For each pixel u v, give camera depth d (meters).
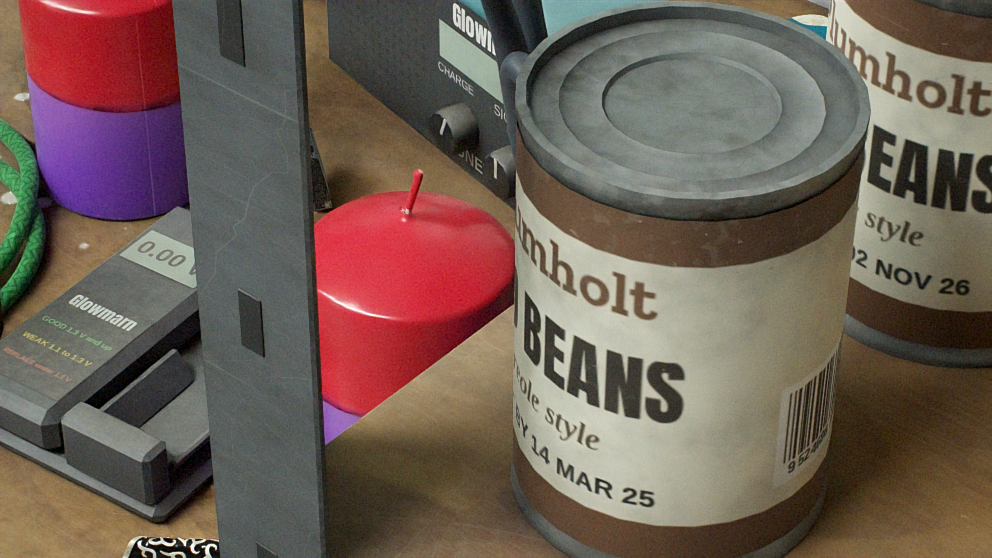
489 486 0.604
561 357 0.552
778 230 0.521
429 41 0.954
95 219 0.955
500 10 0.811
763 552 0.581
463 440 0.617
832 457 0.613
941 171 0.605
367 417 0.623
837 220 0.533
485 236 0.785
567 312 0.543
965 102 0.592
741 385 0.544
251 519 0.588
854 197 0.539
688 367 0.539
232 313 0.551
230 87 0.511
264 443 0.568
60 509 0.829
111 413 0.841
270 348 0.548
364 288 0.766
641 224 0.517
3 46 1.050
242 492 0.585
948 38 0.583
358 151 0.992
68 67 0.914
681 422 0.548
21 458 0.848
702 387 0.542
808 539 0.590
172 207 0.956
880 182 0.617
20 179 0.963
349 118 1.010
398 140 0.998
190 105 0.523
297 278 0.528
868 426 0.622
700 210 0.512
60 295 0.878
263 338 0.547
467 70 0.937
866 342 0.646
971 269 0.621
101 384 0.844
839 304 0.555
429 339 0.765
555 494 0.578
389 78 0.991
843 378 0.636
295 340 0.540
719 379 0.541
